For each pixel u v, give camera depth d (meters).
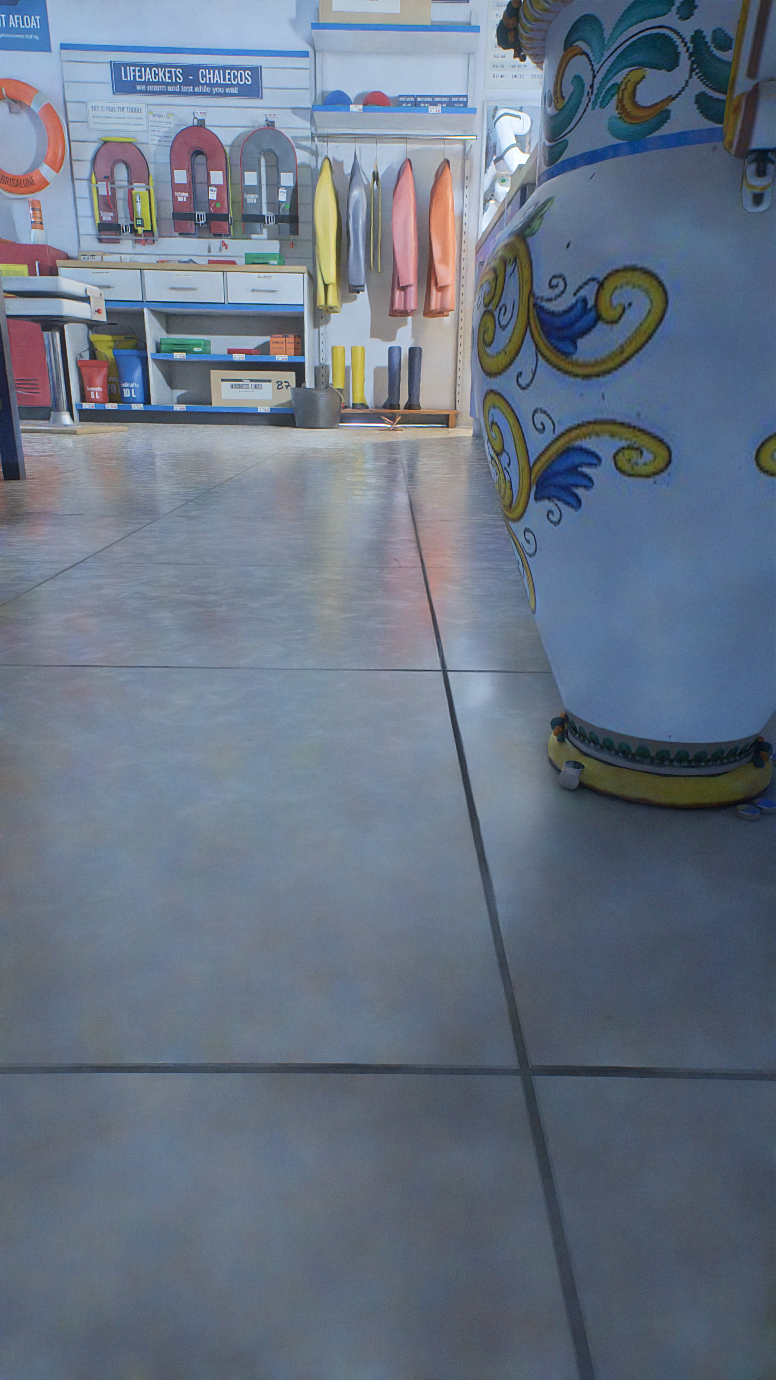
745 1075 0.302
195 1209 0.249
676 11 0.363
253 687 0.679
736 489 0.390
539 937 0.373
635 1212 0.250
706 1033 0.319
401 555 1.238
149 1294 0.226
